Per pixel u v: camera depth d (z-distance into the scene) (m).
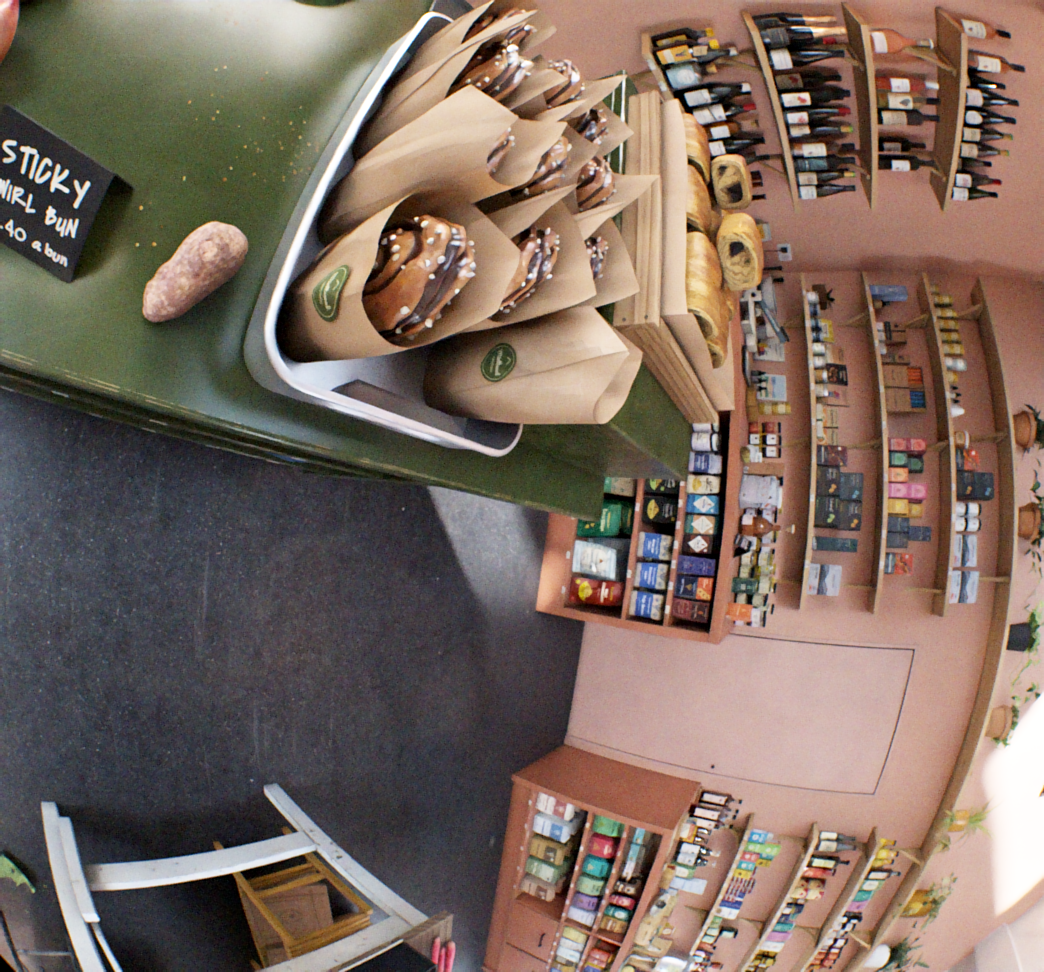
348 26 0.264
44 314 0.135
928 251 1.707
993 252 1.412
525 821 2.034
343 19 0.256
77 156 0.093
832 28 0.702
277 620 1.114
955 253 1.602
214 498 0.966
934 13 0.452
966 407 1.686
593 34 1.129
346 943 0.487
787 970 1.236
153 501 0.819
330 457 0.340
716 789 2.031
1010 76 0.451
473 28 0.276
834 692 1.843
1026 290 1.424
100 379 0.176
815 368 2.100
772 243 2.187
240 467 1.030
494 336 0.359
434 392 0.395
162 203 0.188
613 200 0.396
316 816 1.121
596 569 2.202
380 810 1.364
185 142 0.187
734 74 1.171
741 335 2.011
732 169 0.444
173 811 0.706
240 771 0.930
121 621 0.718
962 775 1.149
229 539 1.001
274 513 1.121
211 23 0.157
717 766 2.074
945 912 0.823
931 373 1.835
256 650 1.046
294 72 0.239
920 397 1.748
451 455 0.448
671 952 1.475
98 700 0.618
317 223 0.294
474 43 0.235
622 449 0.504
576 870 1.776
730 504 1.855
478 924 1.830
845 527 1.876
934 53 0.615
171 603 0.845
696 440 2.029
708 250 0.410
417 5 0.324
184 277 0.192
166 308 0.192
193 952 0.505
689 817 1.766
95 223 0.151
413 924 0.602
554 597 2.231
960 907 0.769
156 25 0.119
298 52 0.234
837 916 1.176
